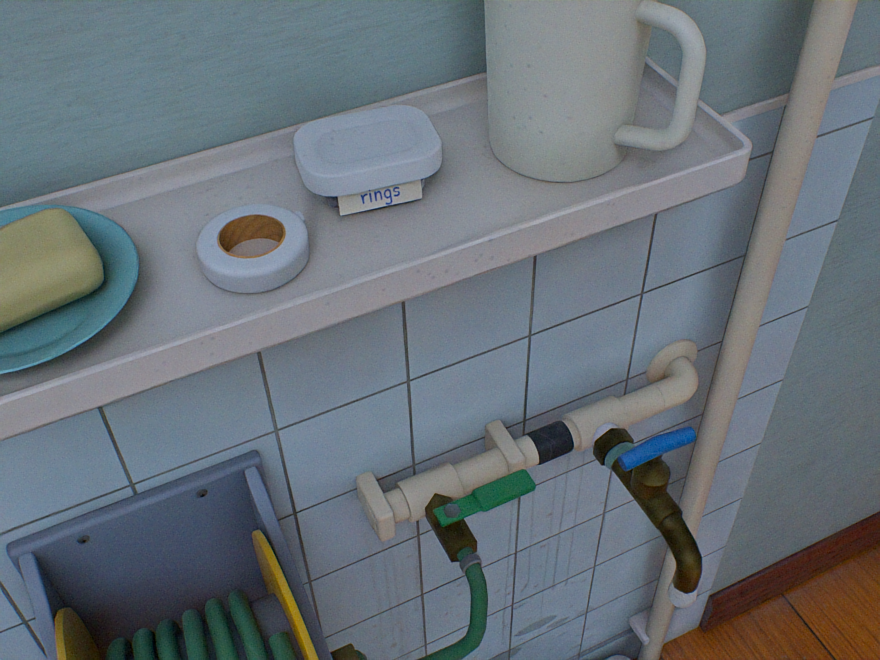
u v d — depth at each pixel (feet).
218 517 2.265
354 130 1.600
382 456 2.456
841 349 3.216
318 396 2.200
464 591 3.123
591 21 1.418
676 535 2.371
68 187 1.598
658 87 1.826
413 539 2.779
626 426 2.608
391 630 3.074
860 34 2.233
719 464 3.356
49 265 1.361
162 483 2.155
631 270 2.417
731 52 2.084
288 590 1.914
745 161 1.650
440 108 1.805
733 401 2.798
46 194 1.588
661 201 1.618
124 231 1.494
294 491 2.387
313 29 1.610
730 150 1.690
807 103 2.095
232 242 1.540
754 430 3.306
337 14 1.612
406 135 1.588
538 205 1.606
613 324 2.533
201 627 2.010
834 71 2.050
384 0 1.634
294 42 1.610
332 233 1.566
